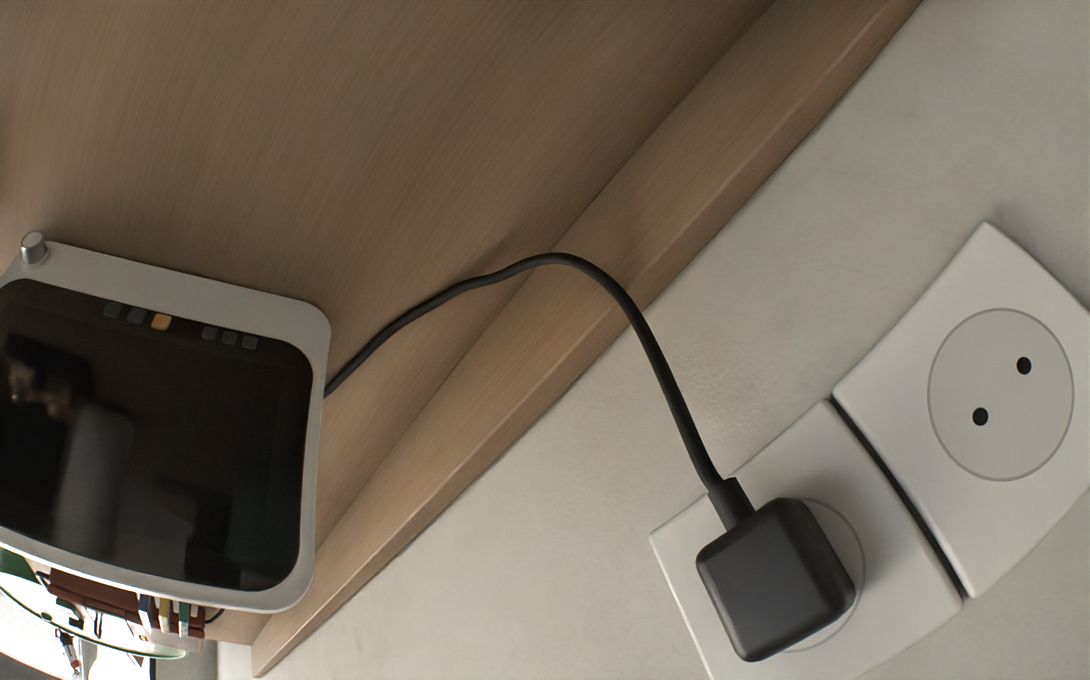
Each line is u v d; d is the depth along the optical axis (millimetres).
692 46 185
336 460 321
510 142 201
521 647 192
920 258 115
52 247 134
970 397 86
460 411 265
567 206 234
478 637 217
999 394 79
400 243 221
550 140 205
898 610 82
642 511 173
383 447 325
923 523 92
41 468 88
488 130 194
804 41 150
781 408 143
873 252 130
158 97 126
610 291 190
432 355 278
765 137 157
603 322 201
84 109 108
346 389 276
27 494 78
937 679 67
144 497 114
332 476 333
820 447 120
